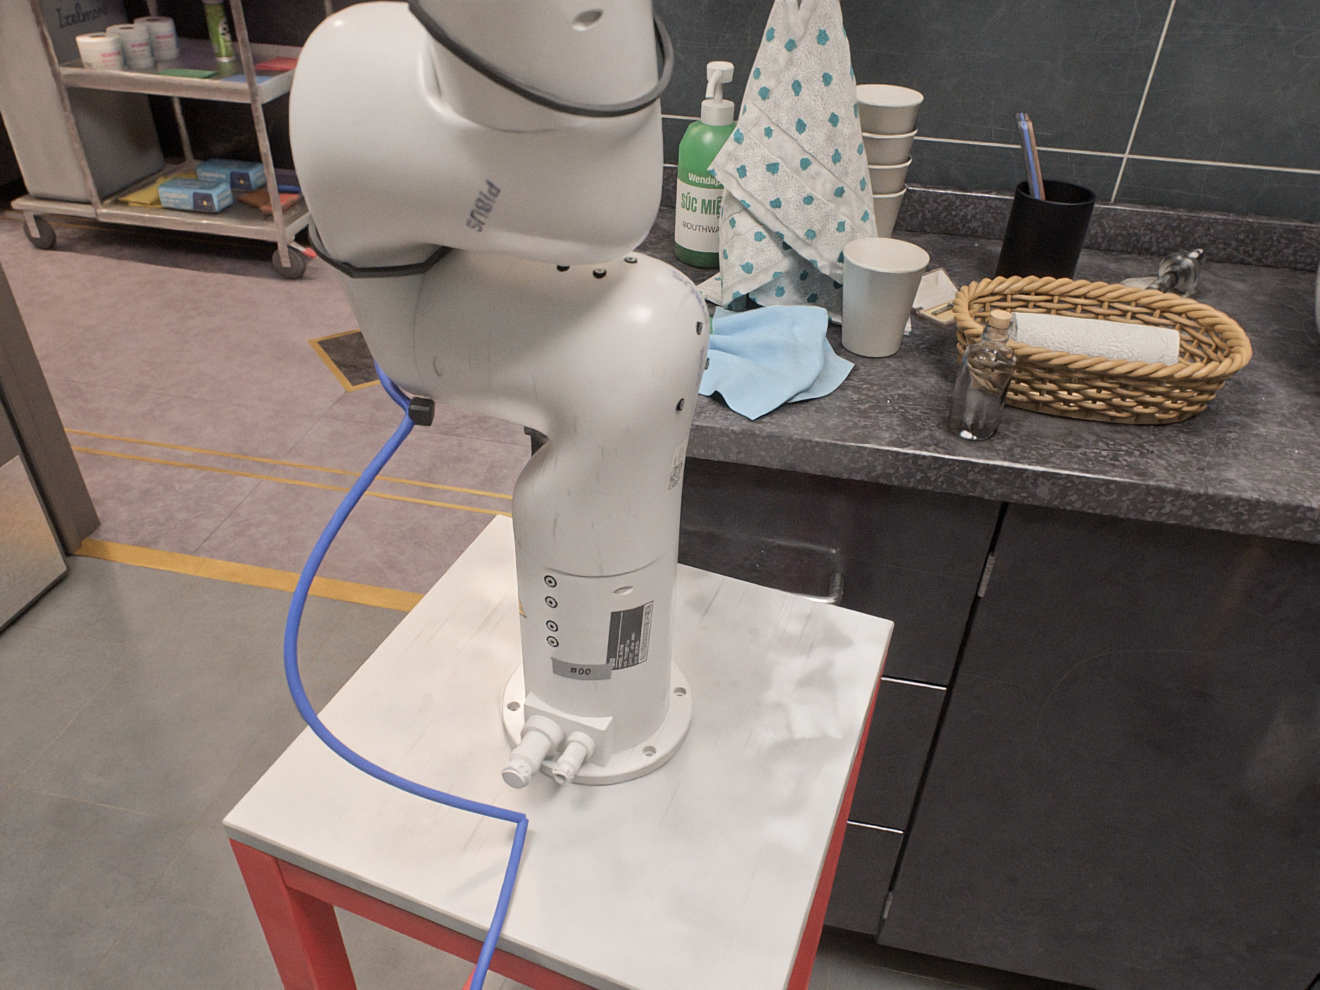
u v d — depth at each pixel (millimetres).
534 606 559
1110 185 1102
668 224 1154
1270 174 1063
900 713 949
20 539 1703
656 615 566
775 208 863
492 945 518
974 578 840
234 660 1676
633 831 582
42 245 3049
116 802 1439
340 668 1669
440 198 394
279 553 1909
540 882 553
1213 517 751
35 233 3019
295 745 626
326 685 1637
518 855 557
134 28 2792
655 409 465
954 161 1121
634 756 614
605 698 584
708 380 838
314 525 1984
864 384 857
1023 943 1117
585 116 354
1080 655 865
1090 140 1080
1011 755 951
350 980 712
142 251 3072
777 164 846
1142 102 1048
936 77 1075
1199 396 793
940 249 1115
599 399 457
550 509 508
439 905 540
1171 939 1060
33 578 1745
